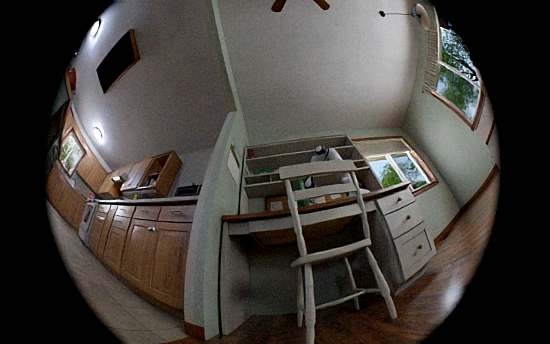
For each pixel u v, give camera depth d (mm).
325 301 752
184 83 1517
